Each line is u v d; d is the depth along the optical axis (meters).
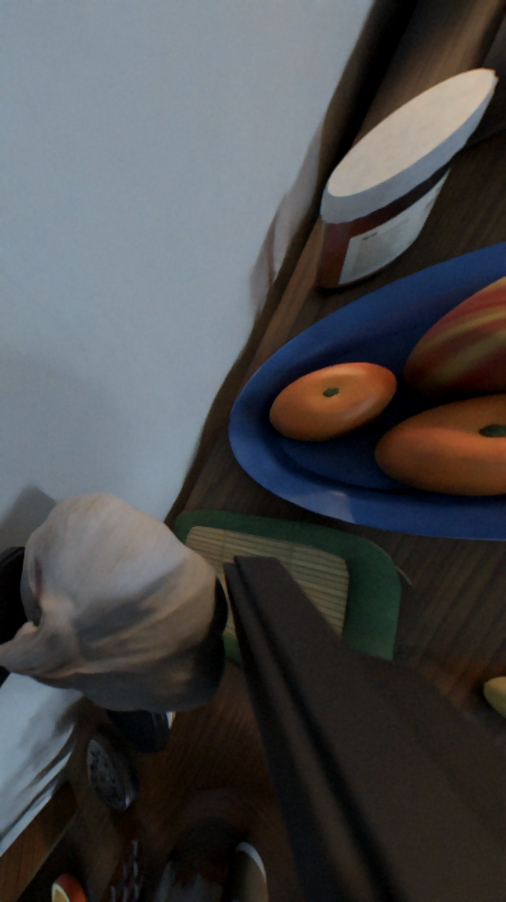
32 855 0.284
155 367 0.158
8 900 0.250
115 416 0.148
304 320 0.211
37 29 0.065
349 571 0.160
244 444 0.211
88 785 0.294
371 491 0.158
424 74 0.181
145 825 0.236
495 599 0.126
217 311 0.186
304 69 0.149
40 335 0.097
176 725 0.231
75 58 0.072
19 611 0.062
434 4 0.184
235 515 0.218
